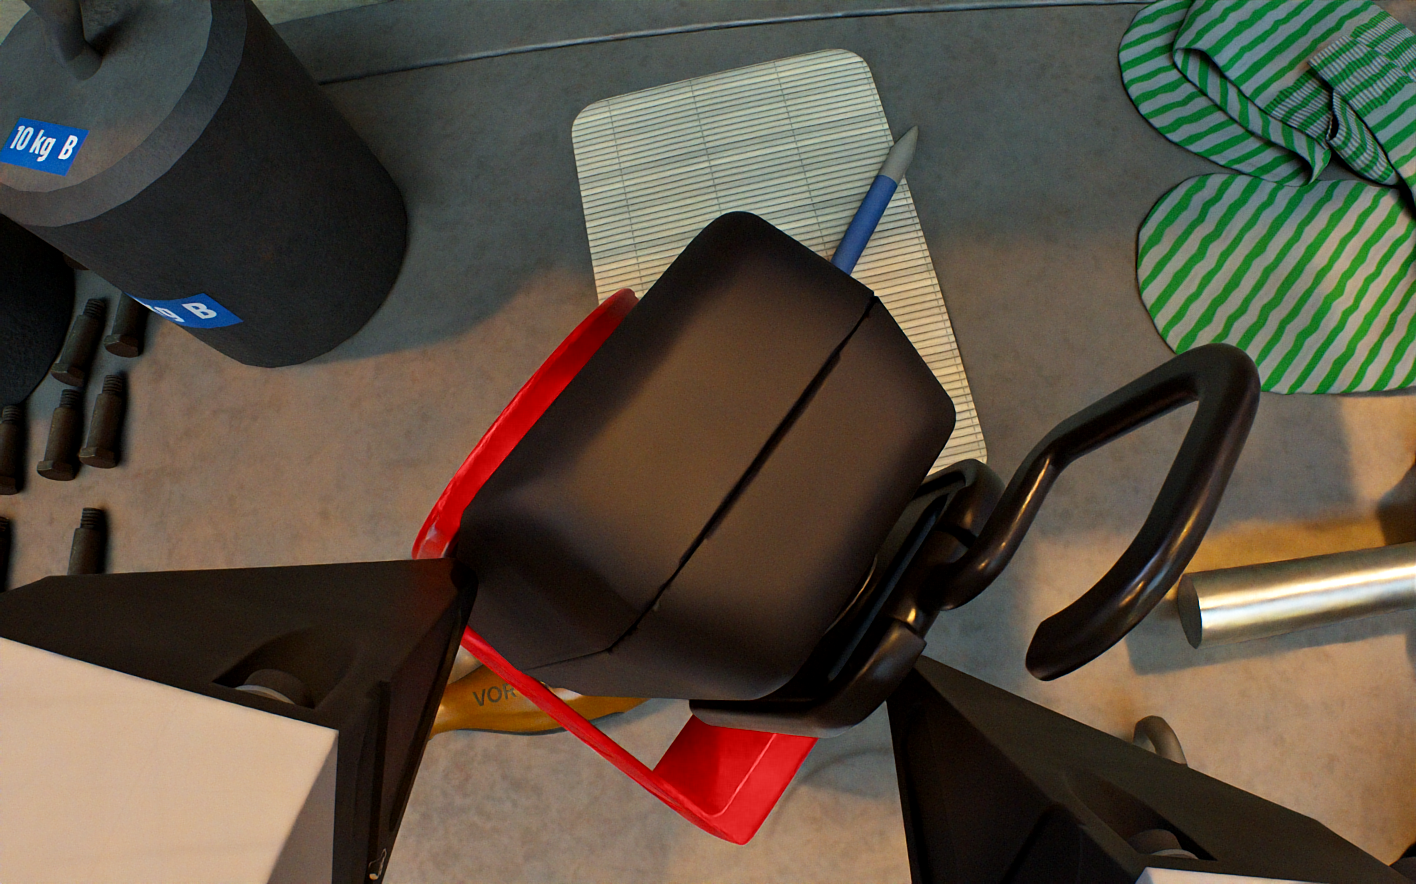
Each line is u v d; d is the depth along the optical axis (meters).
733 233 0.101
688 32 0.424
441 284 0.402
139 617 0.070
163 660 0.063
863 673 0.093
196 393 0.403
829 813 0.326
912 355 0.101
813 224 0.383
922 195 0.387
